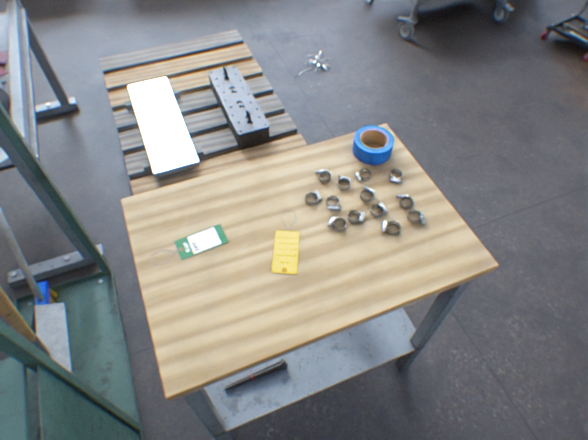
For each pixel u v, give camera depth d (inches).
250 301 37.88
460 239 41.89
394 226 42.76
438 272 39.71
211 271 39.62
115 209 84.91
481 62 114.76
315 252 40.91
